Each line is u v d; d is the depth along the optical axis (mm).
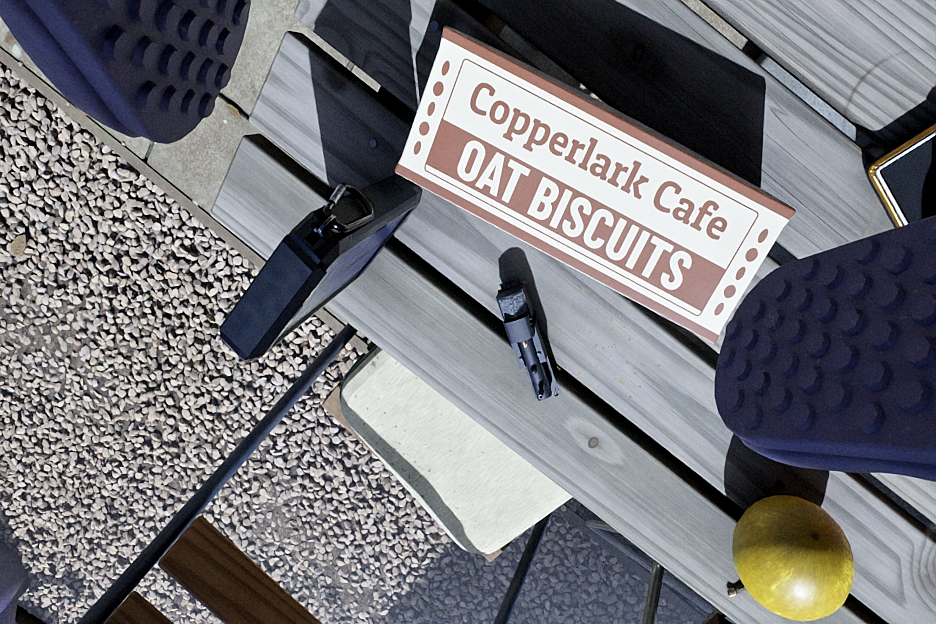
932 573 373
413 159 296
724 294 285
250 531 1482
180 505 1500
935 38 291
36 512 1613
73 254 1338
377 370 685
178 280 1308
